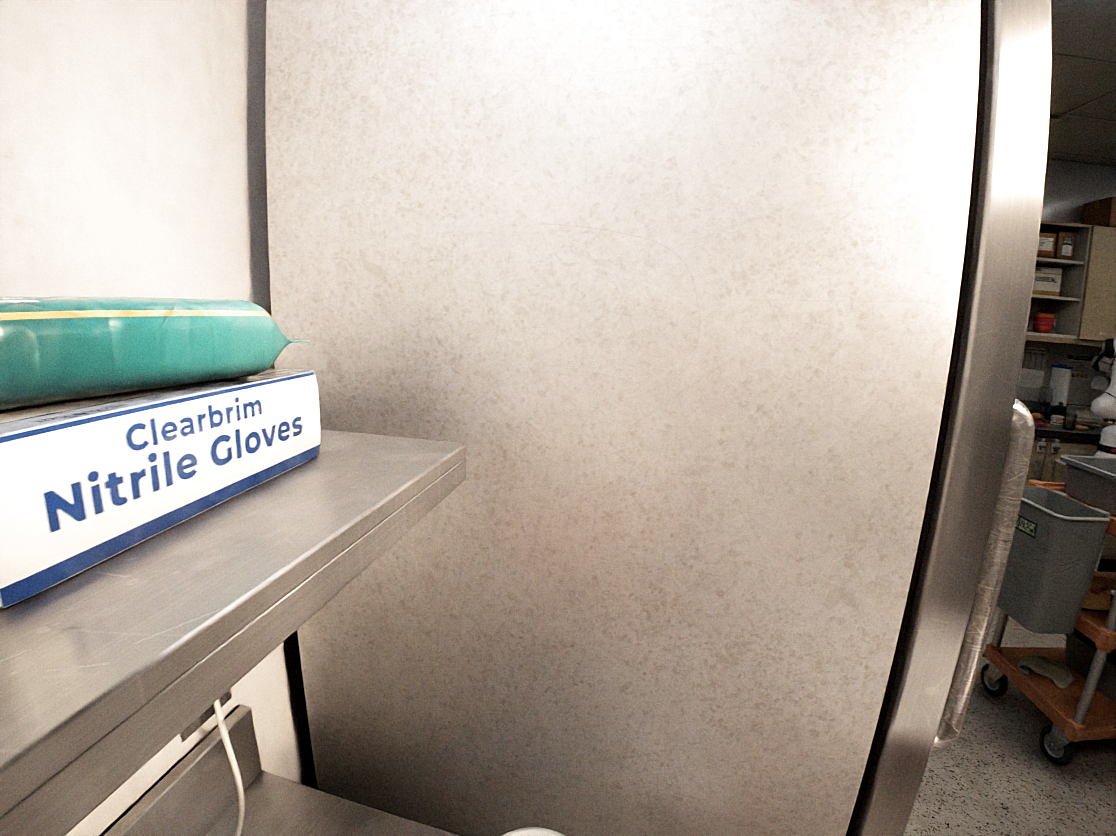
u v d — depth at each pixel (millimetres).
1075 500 1469
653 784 472
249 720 495
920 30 318
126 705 119
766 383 386
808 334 373
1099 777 1310
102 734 112
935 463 378
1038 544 1367
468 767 520
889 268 351
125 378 198
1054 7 1422
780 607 413
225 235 462
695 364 396
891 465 374
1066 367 2833
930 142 330
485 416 444
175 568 177
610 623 452
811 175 353
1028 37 302
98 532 174
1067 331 2748
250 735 497
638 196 384
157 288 395
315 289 462
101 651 129
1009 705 1681
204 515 226
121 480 183
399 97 413
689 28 354
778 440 391
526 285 416
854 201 349
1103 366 2440
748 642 425
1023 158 318
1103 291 2583
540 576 459
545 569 457
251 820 454
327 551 210
